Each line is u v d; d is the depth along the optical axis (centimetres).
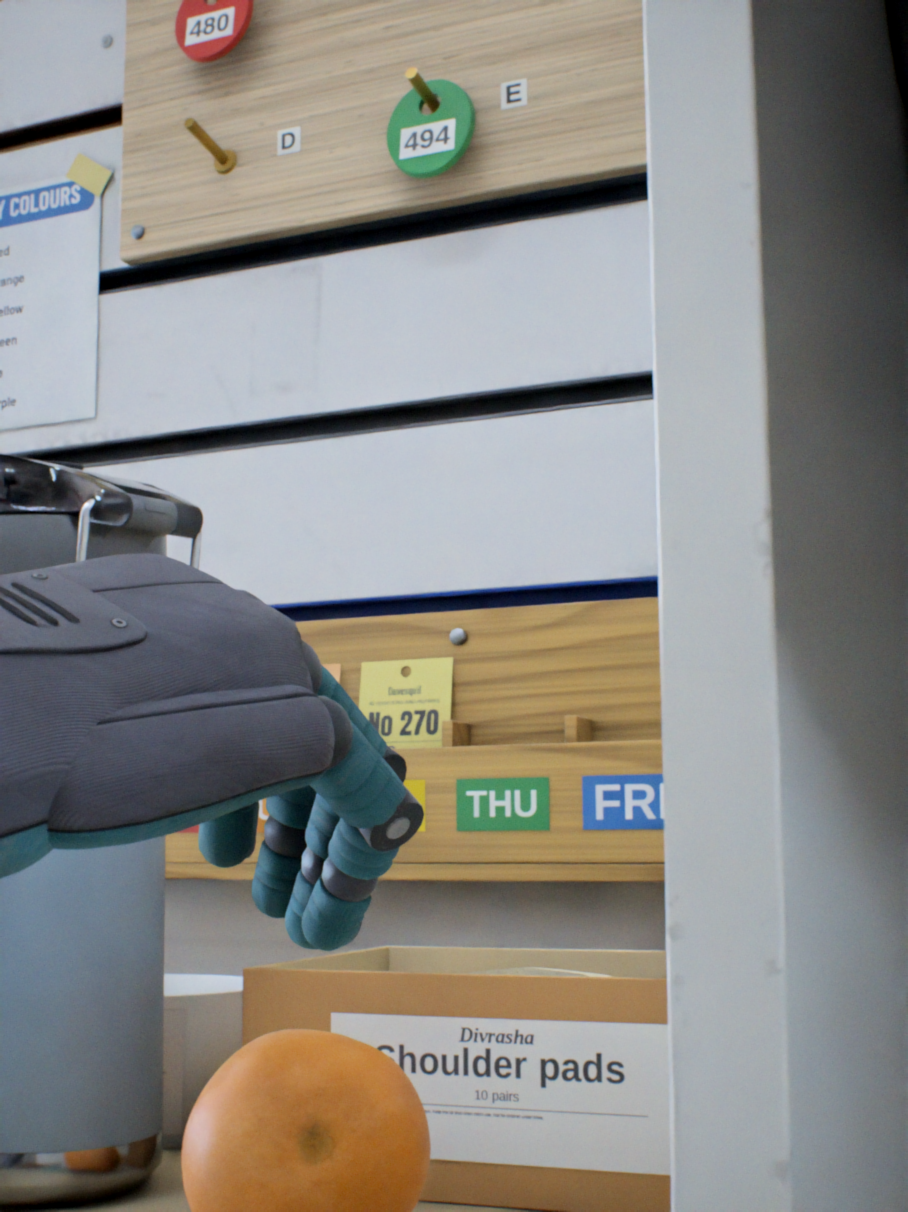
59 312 95.0
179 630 31.4
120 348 93.0
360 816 34.0
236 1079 44.0
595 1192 52.0
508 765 75.6
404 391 84.9
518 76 82.6
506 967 66.8
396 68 85.7
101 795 28.3
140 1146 54.7
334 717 32.1
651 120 26.3
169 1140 63.5
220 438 91.1
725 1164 23.8
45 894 53.6
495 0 83.7
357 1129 43.1
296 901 38.2
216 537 88.7
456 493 82.9
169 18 92.5
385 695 81.6
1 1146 52.5
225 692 31.1
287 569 86.6
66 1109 52.9
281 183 87.9
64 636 29.5
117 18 96.0
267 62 89.3
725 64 25.8
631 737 76.2
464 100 82.0
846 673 29.2
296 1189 42.3
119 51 95.6
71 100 96.7
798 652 25.8
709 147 25.8
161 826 29.4
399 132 83.3
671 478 25.4
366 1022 55.6
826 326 29.5
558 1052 53.0
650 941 75.9
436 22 85.0
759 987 23.9
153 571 34.2
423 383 84.5
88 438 93.2
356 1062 44.4
